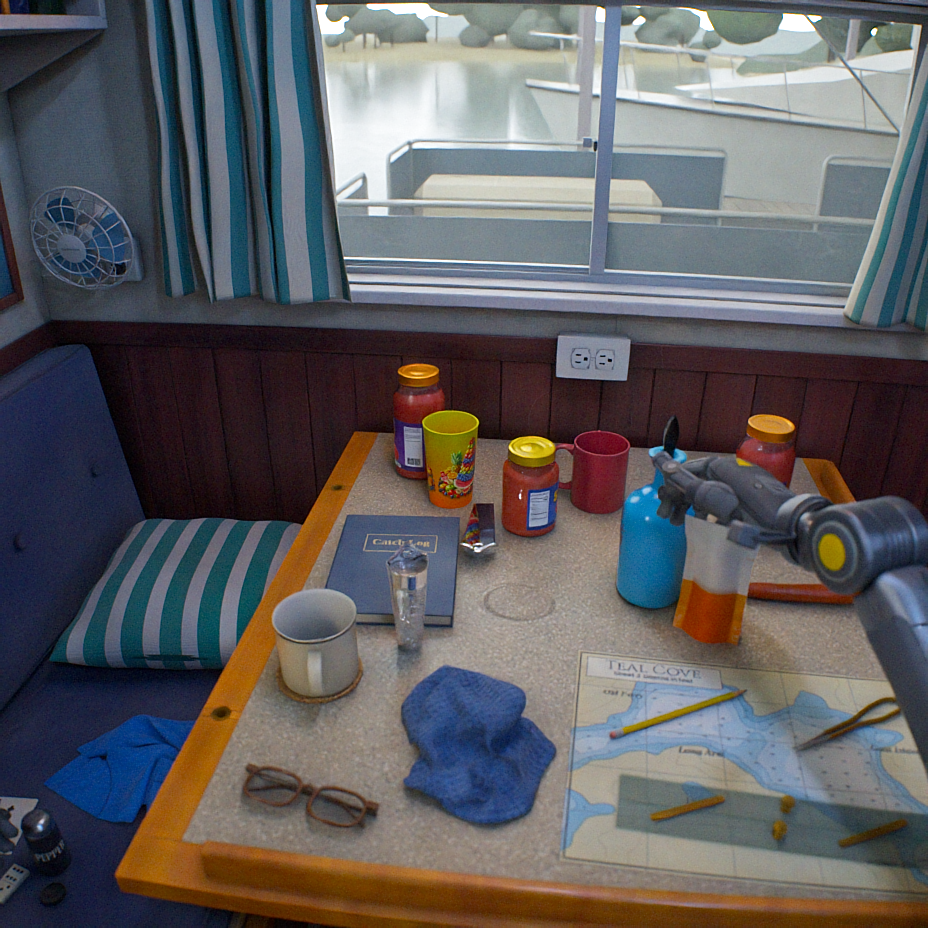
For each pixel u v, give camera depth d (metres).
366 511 1.186
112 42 1.181
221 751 0.780
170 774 0.752
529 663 0.901
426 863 0.673
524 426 1.407
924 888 0.638
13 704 1.174
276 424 1.462
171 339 1.400
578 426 1.395
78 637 1.192
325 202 1.192
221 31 1.070
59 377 1.315
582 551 1.099
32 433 1.228
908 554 0.611
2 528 1.152
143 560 1.300
